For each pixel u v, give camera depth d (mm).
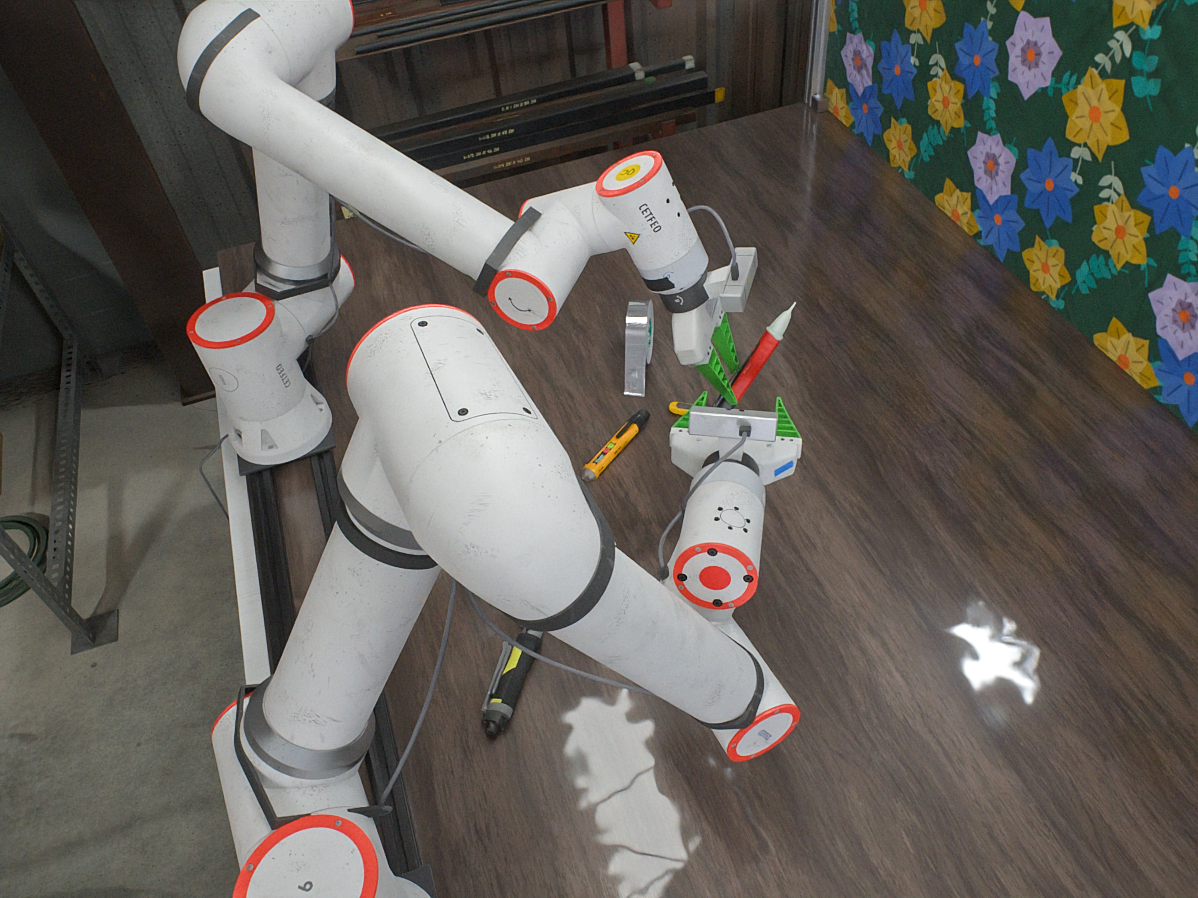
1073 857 970
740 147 1962
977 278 1615
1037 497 1287
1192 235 1250
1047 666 1116
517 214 1852
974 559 1226
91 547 2312
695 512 917
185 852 1783
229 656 2070
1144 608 1160
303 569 1294
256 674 1190
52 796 1879
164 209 2263
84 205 2194
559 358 1553
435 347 661
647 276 1081
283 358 1311
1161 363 1366
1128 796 1008
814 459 1363
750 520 908
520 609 607
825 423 1410
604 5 2590
